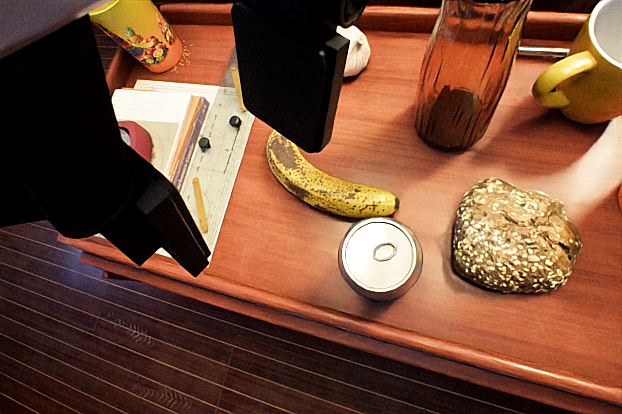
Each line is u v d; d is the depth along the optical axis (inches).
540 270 12.08
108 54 65.02
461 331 13.38
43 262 55.65
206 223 16.94
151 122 18.15
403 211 15.14
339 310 14.68
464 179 14.88
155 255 17.50
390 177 15.68
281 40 3.22
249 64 3.82
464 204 13.87
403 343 12.76
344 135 16.77
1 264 57.73
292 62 3.34
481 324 13.28
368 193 14.44
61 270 54.35
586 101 12.51
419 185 15.28
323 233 15.74
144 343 47.69
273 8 3.11
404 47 17.27
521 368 11.61
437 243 14.46
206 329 46.12
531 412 35.37
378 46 17.64
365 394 39.58
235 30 3.56
